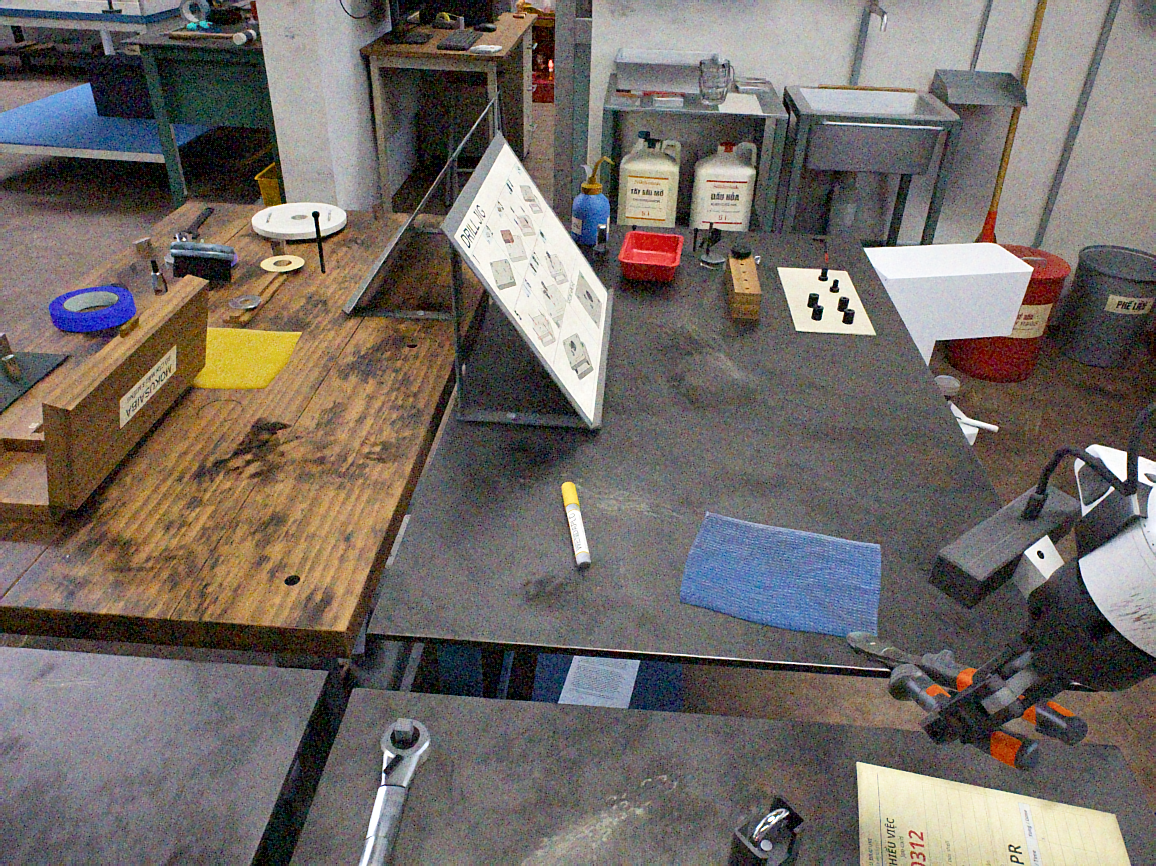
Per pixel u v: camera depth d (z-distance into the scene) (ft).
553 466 3.615
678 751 2.546
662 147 9.188
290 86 10.353
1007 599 3.033
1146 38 9.484
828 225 10.472
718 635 2.847
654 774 2.479
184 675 2.638
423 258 5.451
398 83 14.026
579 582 3.036
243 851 2.180
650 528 3.296
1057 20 9.448
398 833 2.304
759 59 9.854
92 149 13.987
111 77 15.217
